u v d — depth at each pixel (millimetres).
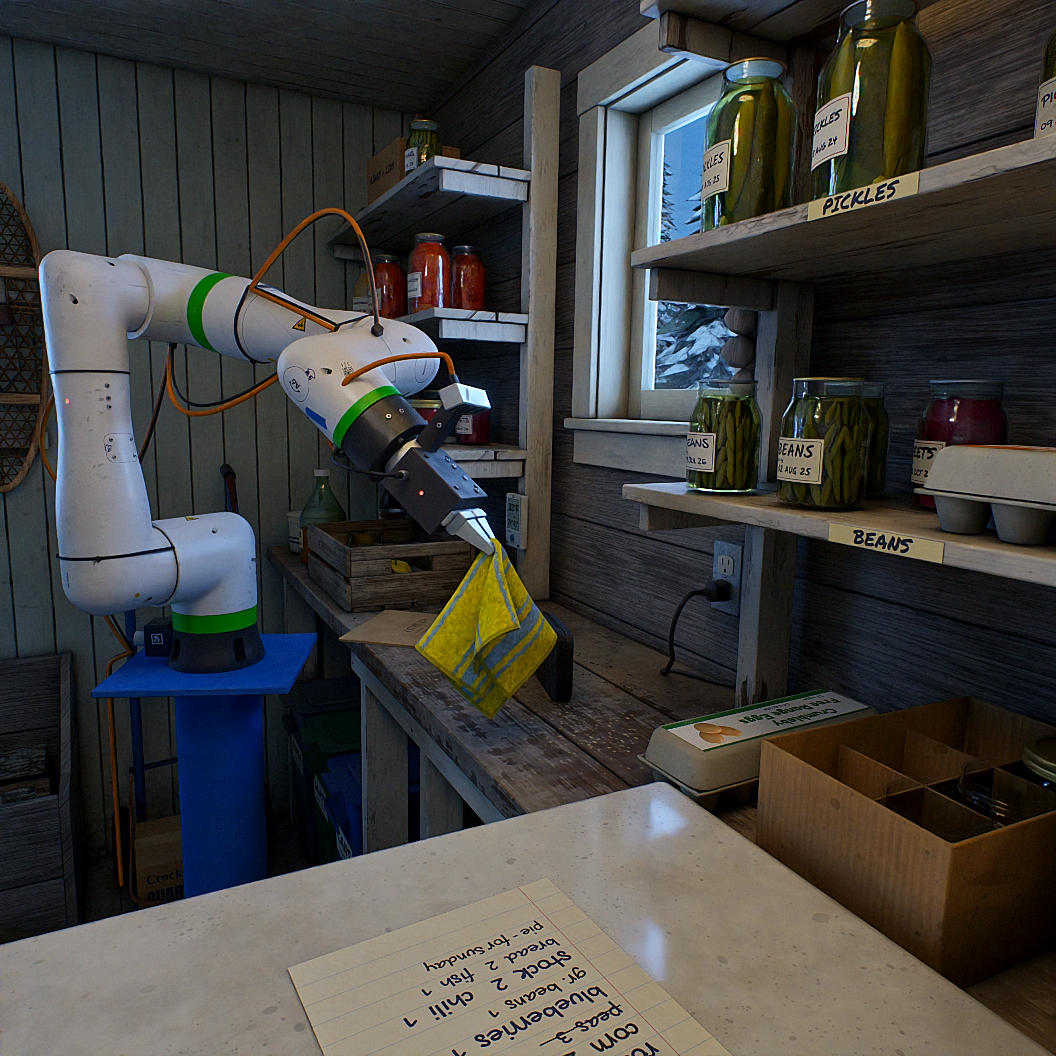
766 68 823
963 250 807
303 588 1849
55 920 1830
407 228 2047
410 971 511
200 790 1324
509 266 1899
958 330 897
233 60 2014
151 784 2284
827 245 795
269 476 2316
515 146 1838
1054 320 805
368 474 881
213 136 2125
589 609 1649
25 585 2070
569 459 1691
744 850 660
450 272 1819
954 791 709
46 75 1938
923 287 932
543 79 1565
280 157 2214
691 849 660
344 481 2420
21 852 1778
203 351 2187
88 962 515
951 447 630
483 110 1985
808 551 1110
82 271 1083
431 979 504
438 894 593
